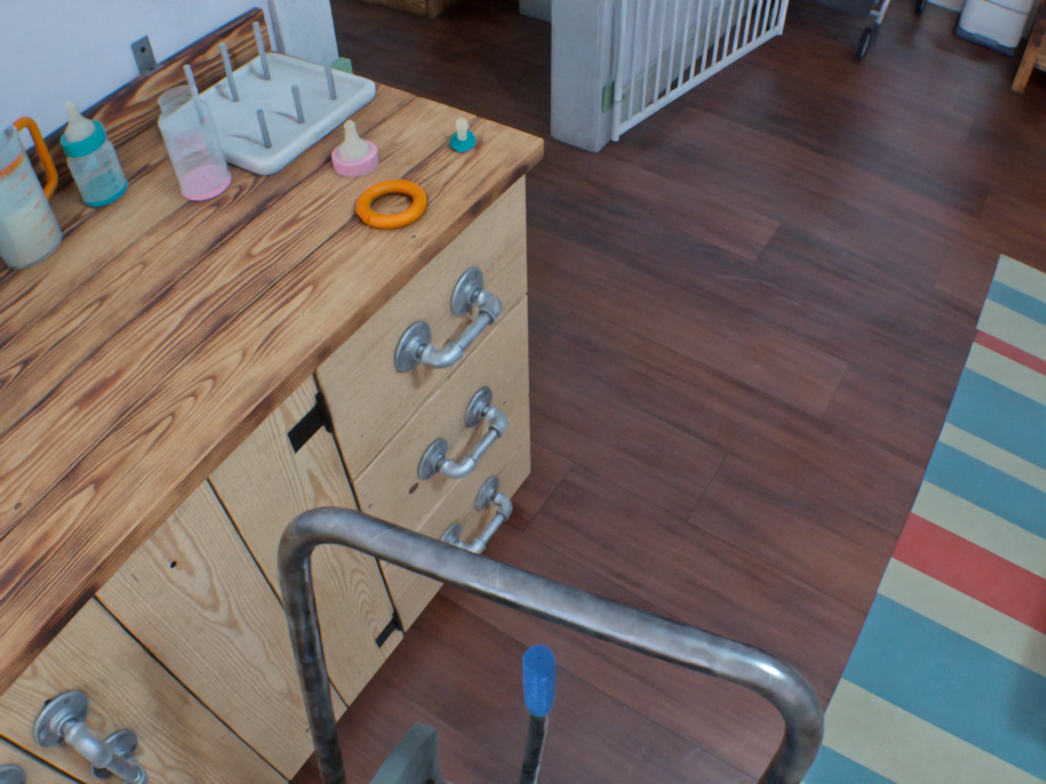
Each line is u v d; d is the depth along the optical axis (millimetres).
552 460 1690
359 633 1209
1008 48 2827
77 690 699
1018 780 1257
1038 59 2571
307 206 917
